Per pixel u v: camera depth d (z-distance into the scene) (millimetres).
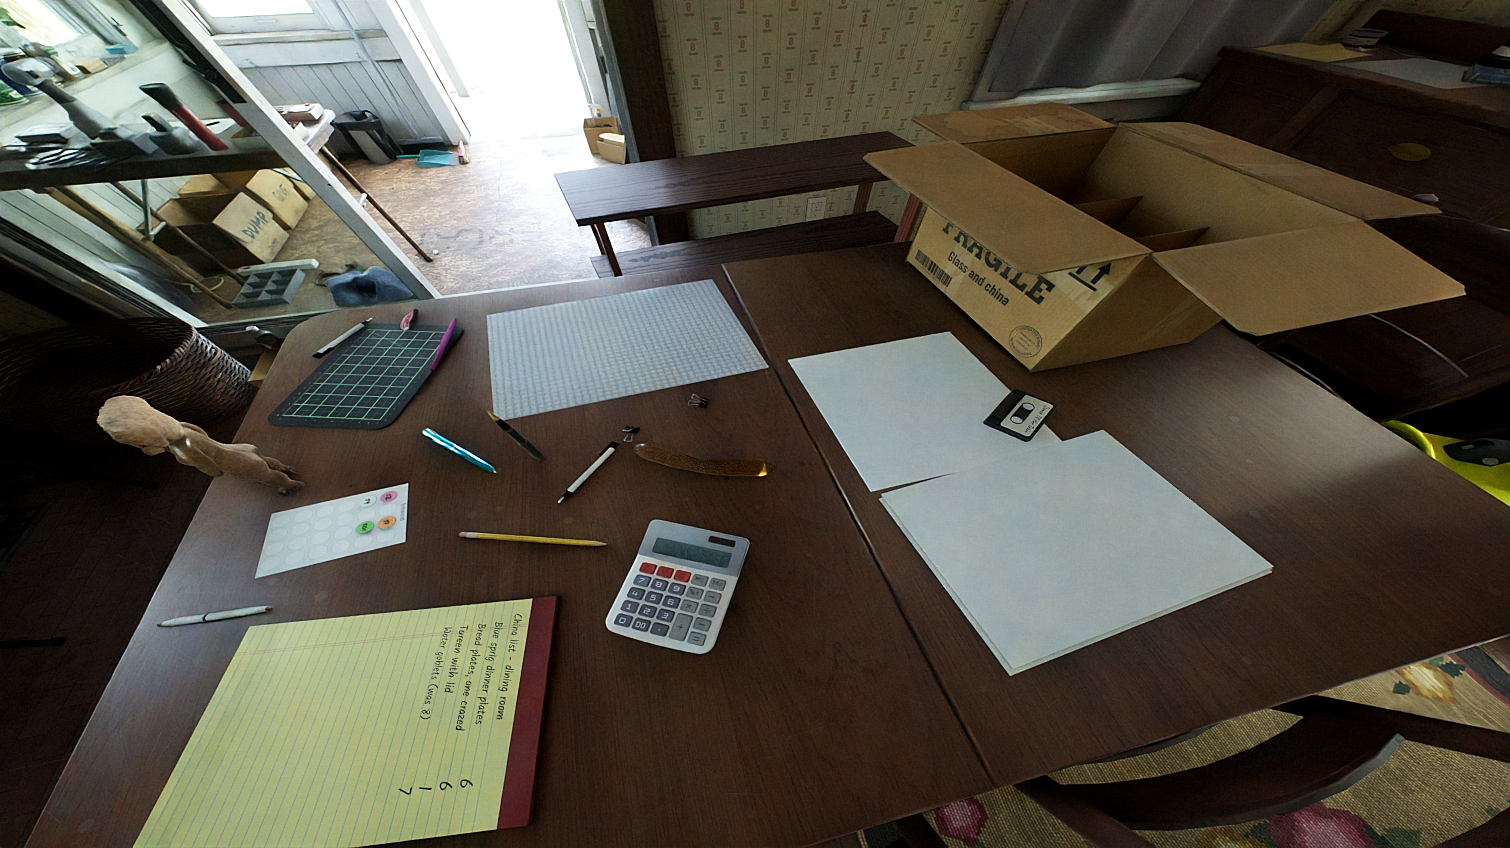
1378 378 1338
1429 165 1147
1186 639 454
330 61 2645
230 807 371
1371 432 621
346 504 558
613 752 398
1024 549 510
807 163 1129
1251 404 655
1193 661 441
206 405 1494
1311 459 593
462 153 2938
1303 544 518
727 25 1174
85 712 1009
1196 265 479
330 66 2676
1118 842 340
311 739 401
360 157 2931
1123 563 499
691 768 391
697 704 421
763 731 407
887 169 635
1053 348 639
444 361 725
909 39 1292
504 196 2654
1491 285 684
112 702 425
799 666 441
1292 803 380
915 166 638
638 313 802
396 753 394
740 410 654
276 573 504
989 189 585
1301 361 1713
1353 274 481
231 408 1561
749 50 1234
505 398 672
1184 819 377
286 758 392
